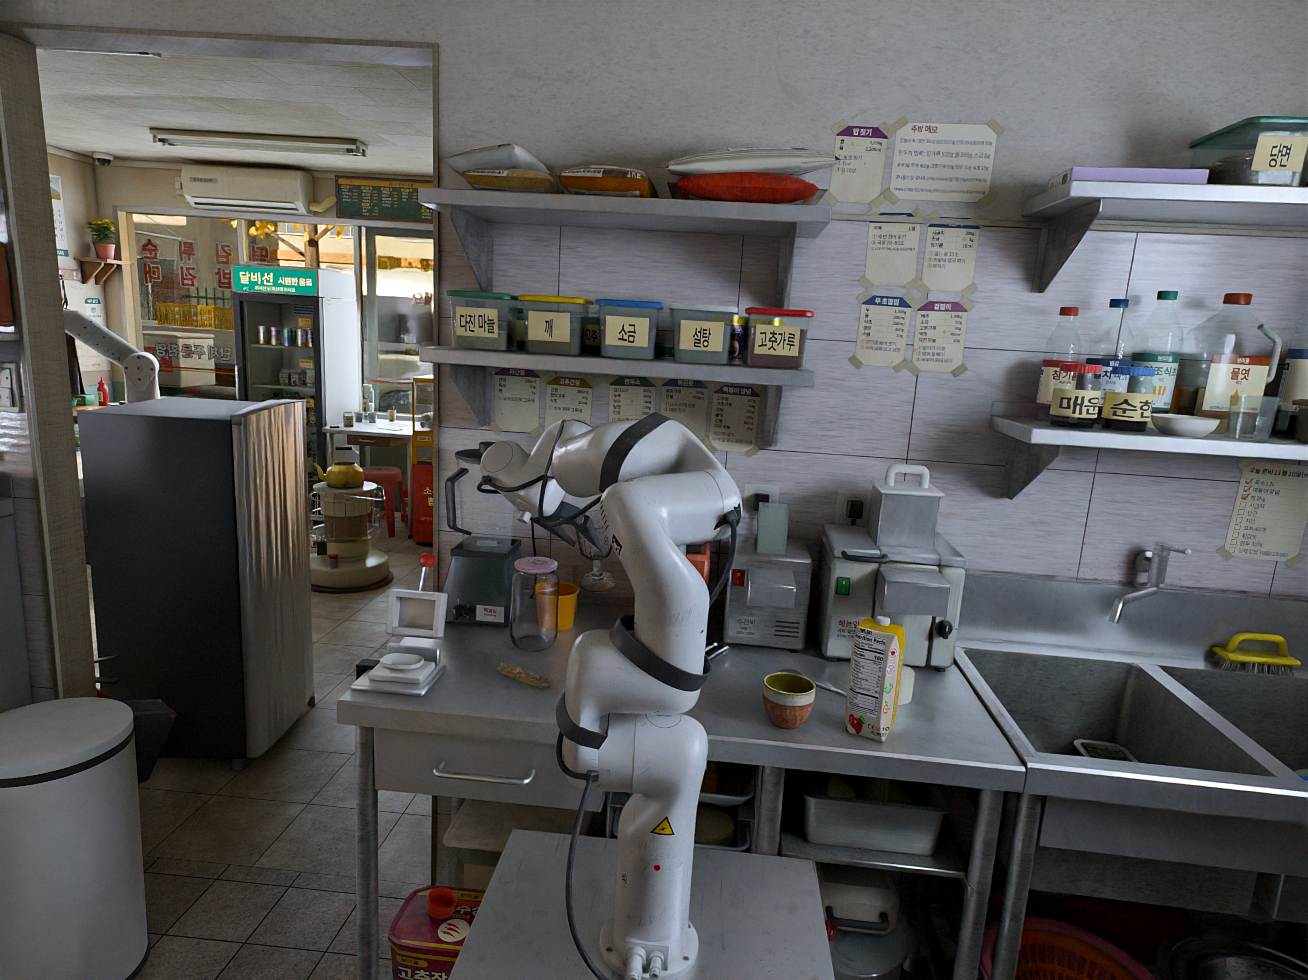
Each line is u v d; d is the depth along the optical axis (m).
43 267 1.986
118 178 5.983
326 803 2.547
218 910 2.083
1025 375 1.763
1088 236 1.698
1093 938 1.713
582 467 1.013
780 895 1.154
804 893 1.162
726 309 1.549
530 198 1.541
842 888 1.539
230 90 3.799
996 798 1.350
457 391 1.883
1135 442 1.530
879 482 1.724
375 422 5.872
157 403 2.731
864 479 1.838
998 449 1.798
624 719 0.973
